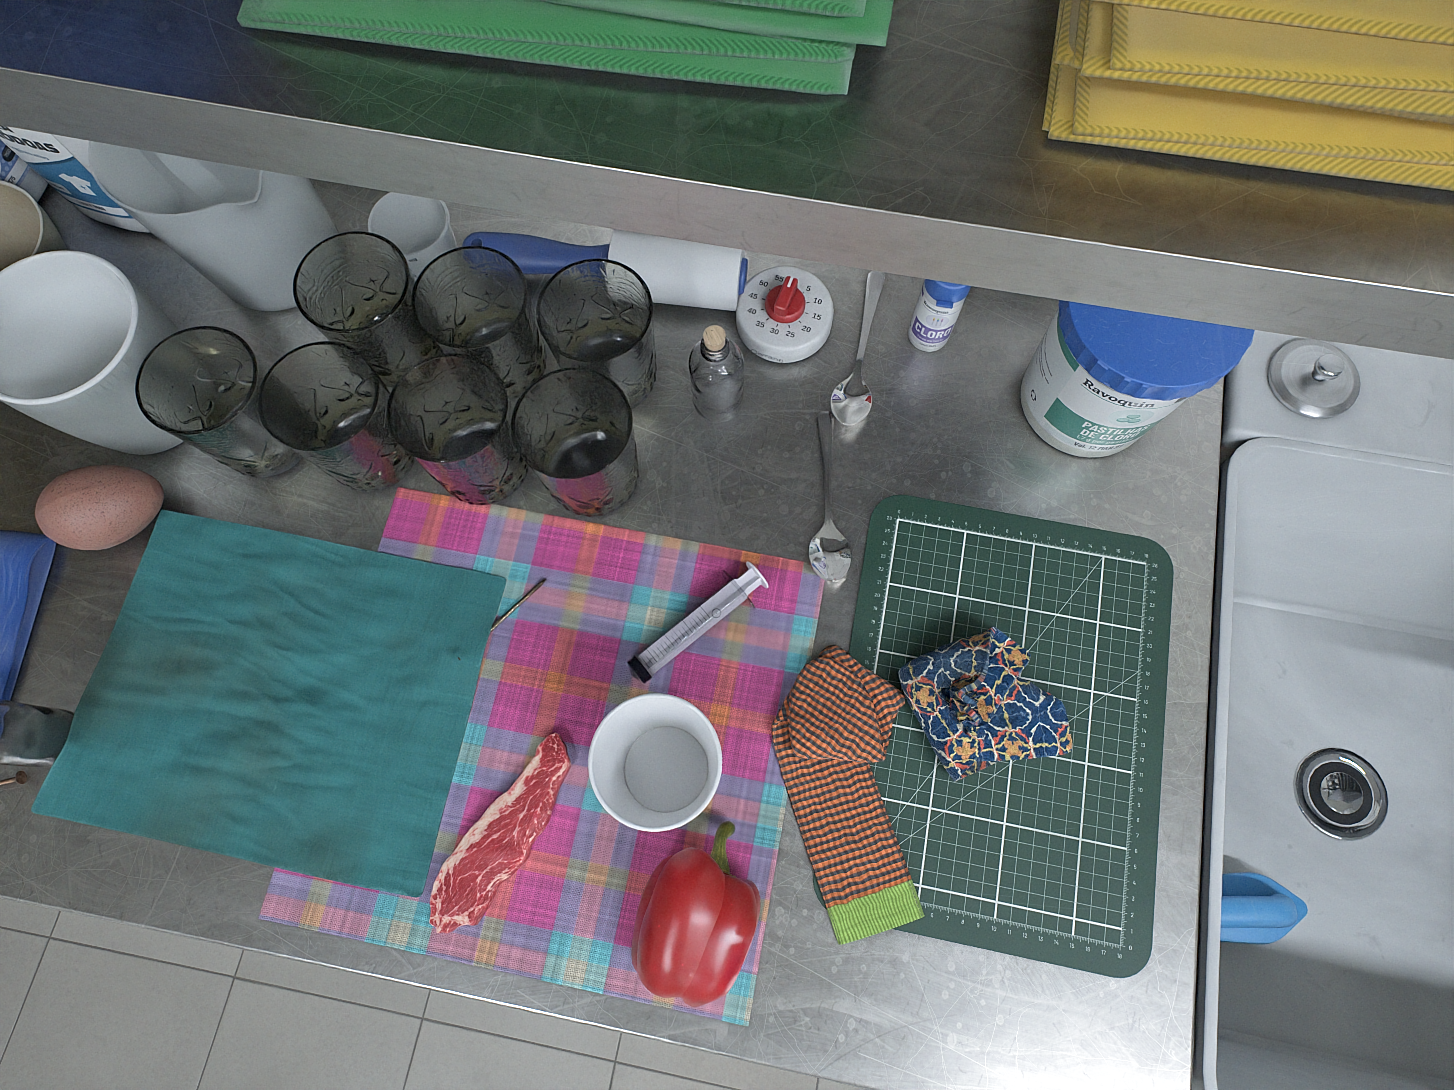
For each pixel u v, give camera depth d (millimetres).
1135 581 663
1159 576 663
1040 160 272
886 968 594
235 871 619
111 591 677
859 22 261
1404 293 259
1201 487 685
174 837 625
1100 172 270
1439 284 257
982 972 593
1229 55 239
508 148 276
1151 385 563
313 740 640
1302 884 912
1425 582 882
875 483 690
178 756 640
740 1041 584
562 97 281
